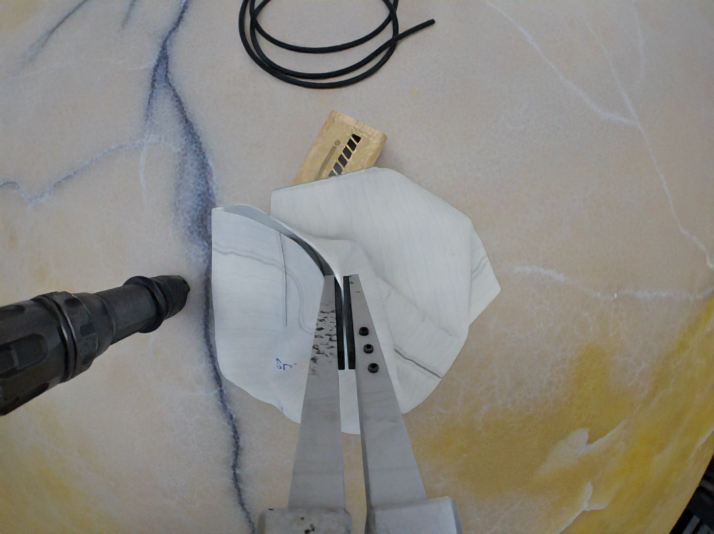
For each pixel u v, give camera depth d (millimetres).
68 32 180
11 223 198
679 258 215
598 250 212
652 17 187
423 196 185
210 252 206
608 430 231
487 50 195
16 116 187
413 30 187
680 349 225
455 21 192
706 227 212
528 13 190
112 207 201
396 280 196
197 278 208
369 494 59
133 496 228
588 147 203
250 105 197
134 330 152
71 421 219
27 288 205
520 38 193
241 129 198
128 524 233
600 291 215
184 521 232
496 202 207
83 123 192
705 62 191
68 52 183
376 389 78
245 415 219
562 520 242
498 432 226
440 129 201
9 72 179
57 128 191
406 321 190
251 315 202
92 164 197
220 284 196
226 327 200
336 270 112
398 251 187
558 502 238
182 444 222
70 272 205
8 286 204
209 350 214
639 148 203
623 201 208
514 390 222
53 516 235
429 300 196
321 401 76
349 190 164
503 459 229
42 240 201
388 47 190
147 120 195
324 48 189
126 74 190
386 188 174
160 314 167
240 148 200
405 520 51
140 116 194
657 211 210
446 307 197
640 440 235
